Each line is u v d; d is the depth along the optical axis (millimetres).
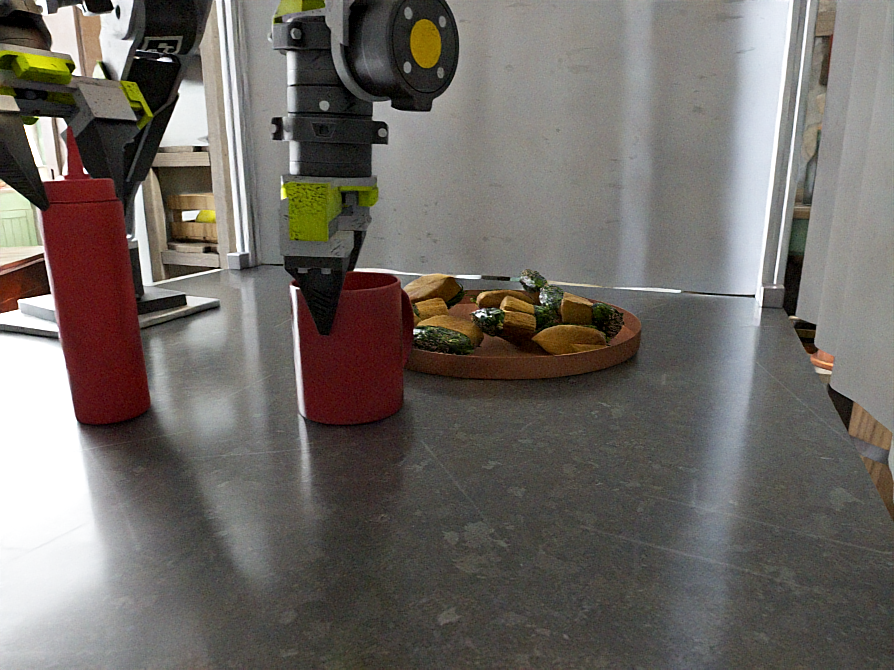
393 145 1025
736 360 583
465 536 308
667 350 616
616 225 915
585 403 480
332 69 387
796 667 224
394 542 303
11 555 291
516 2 909
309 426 439
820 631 242
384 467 379
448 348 571
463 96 970
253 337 668
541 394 499
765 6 786
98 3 463
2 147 382
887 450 1277
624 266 925
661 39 844
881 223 449
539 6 897
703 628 245
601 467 378
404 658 231
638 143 881
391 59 339
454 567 284
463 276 2832
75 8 1662
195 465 382
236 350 621
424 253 1046
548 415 457
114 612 254
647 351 613
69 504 337
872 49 532
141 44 531
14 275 1999
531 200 974
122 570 281
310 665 228
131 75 562
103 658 230
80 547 298
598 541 303
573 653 233
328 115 394
